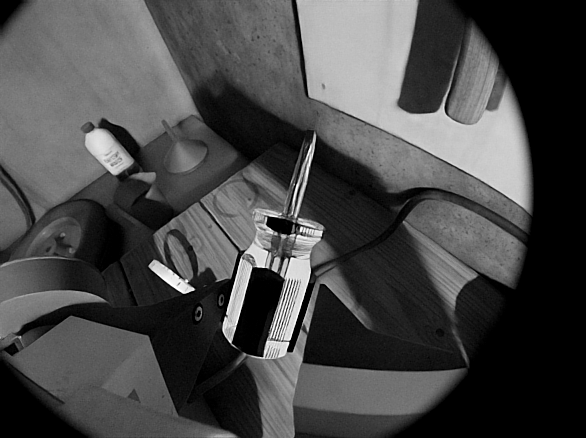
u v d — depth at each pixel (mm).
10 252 852
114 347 68
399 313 318
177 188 790
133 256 504
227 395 317
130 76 821
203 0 457
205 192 746
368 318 327
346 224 418
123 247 709
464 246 314
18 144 731
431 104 221
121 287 467
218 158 820
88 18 657
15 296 223
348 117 359
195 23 549
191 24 568
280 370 320
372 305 335
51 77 689
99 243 644
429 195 301
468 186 259
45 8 576
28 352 66
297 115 466
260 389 312
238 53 490
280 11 326
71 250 680
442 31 170
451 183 277
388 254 369
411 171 322
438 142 240
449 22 160
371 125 332
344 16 235
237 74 553
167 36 753
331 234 415
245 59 485
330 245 405
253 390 313
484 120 185
